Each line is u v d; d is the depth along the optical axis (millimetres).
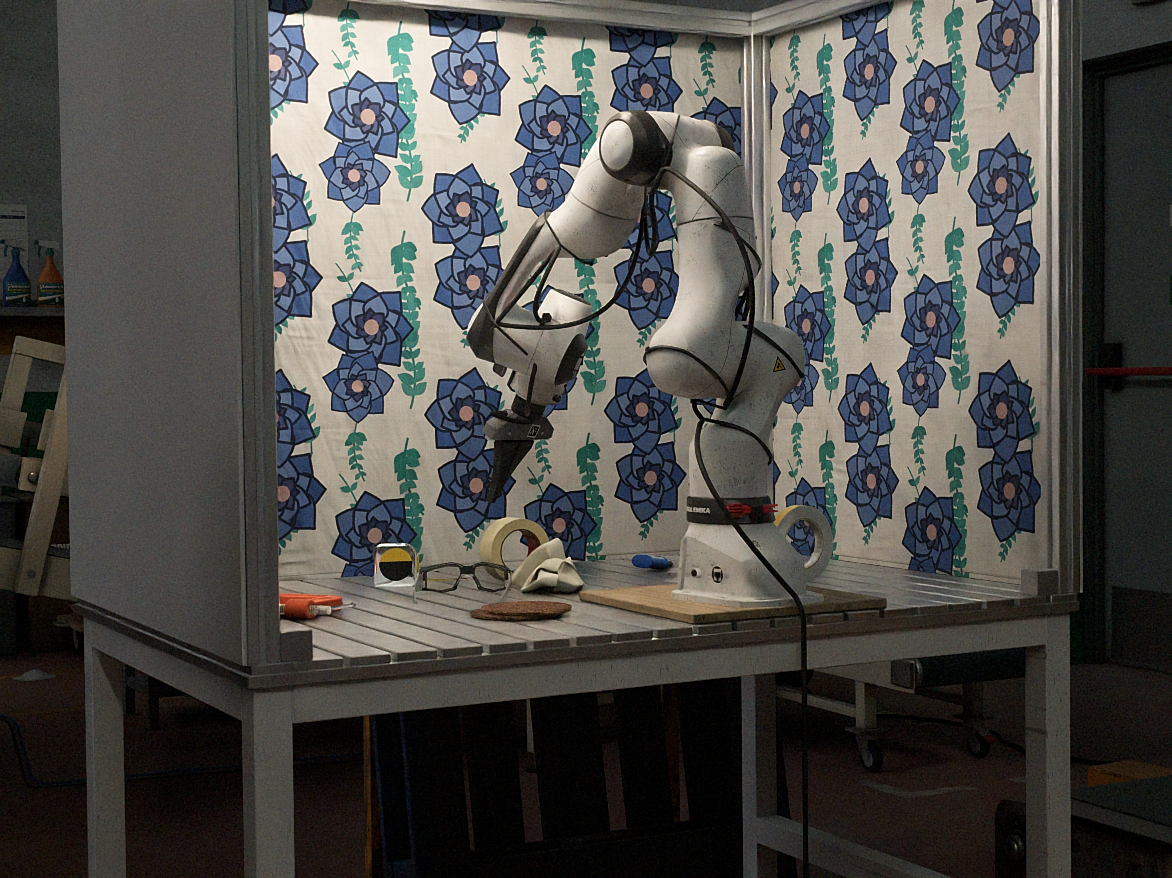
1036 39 2774
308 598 2600
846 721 5516
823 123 3247
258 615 2122
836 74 3211
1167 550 6277
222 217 2132
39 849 4124
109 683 2818
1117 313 6455
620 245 2799
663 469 3345
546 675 2314
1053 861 2726
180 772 4912
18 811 4493
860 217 3162
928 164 3000
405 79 3085
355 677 2181
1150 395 6327
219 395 2161
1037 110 2775
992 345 2877
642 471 3324
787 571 2523
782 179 3362
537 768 3613
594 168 2743
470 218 3148
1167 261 6242
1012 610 2663
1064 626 2725
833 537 3255
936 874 2999
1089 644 6546
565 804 3613
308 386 3017
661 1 8790
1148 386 6334
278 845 2151
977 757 4961
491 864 3370
